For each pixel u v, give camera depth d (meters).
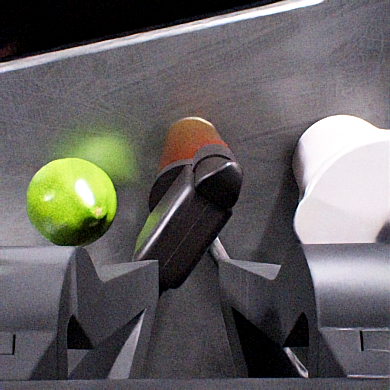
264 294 0.095
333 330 0.068
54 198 0.317
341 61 0.343
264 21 0.336
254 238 0.384
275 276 0.096
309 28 0.337
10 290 0.069
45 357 0.063
